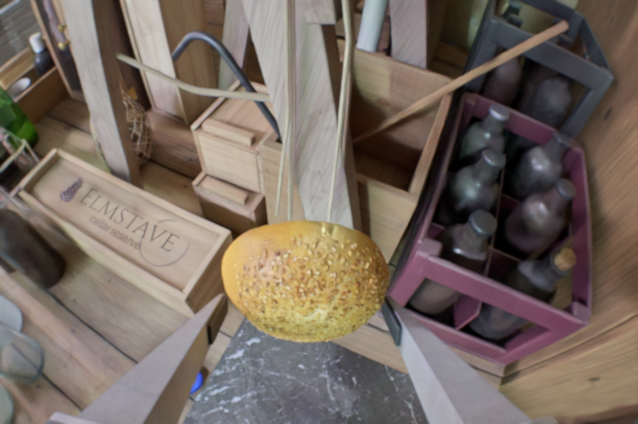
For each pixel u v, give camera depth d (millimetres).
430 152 370
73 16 259
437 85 467
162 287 382
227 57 305
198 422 384
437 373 99
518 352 386
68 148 633
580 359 335
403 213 344
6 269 456
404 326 134
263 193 468
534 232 389
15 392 365
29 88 624
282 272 129
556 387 419
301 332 146
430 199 370
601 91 391
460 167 499
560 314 290
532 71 548
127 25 527
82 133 659
